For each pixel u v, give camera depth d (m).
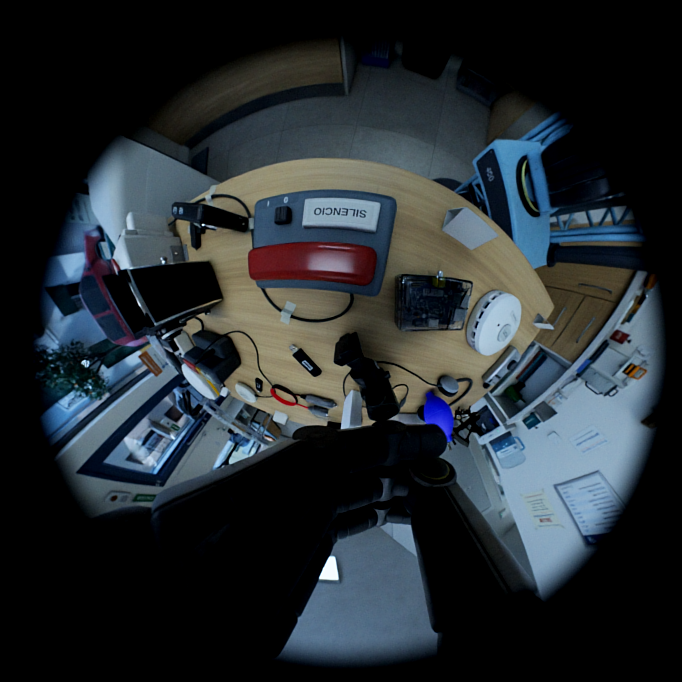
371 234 0.064
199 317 0.162
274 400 0.313
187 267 0.066
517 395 0.444
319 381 0.231
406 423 0.255
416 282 0.111
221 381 0.166
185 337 0.186
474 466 1.140
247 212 0.067
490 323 0.098
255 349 0.200
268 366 0.224
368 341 0.172
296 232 0.064
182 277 0.064
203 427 0.973
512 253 0.059
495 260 0.075
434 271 0.107
